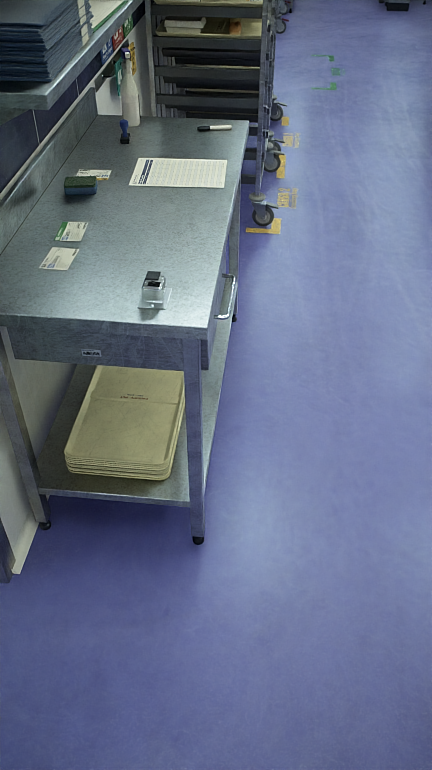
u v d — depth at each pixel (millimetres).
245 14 3006
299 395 2631
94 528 2147
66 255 1710
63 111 2201
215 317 1690
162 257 1709
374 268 3351
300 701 1734
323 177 4166
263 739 1664
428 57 6140
